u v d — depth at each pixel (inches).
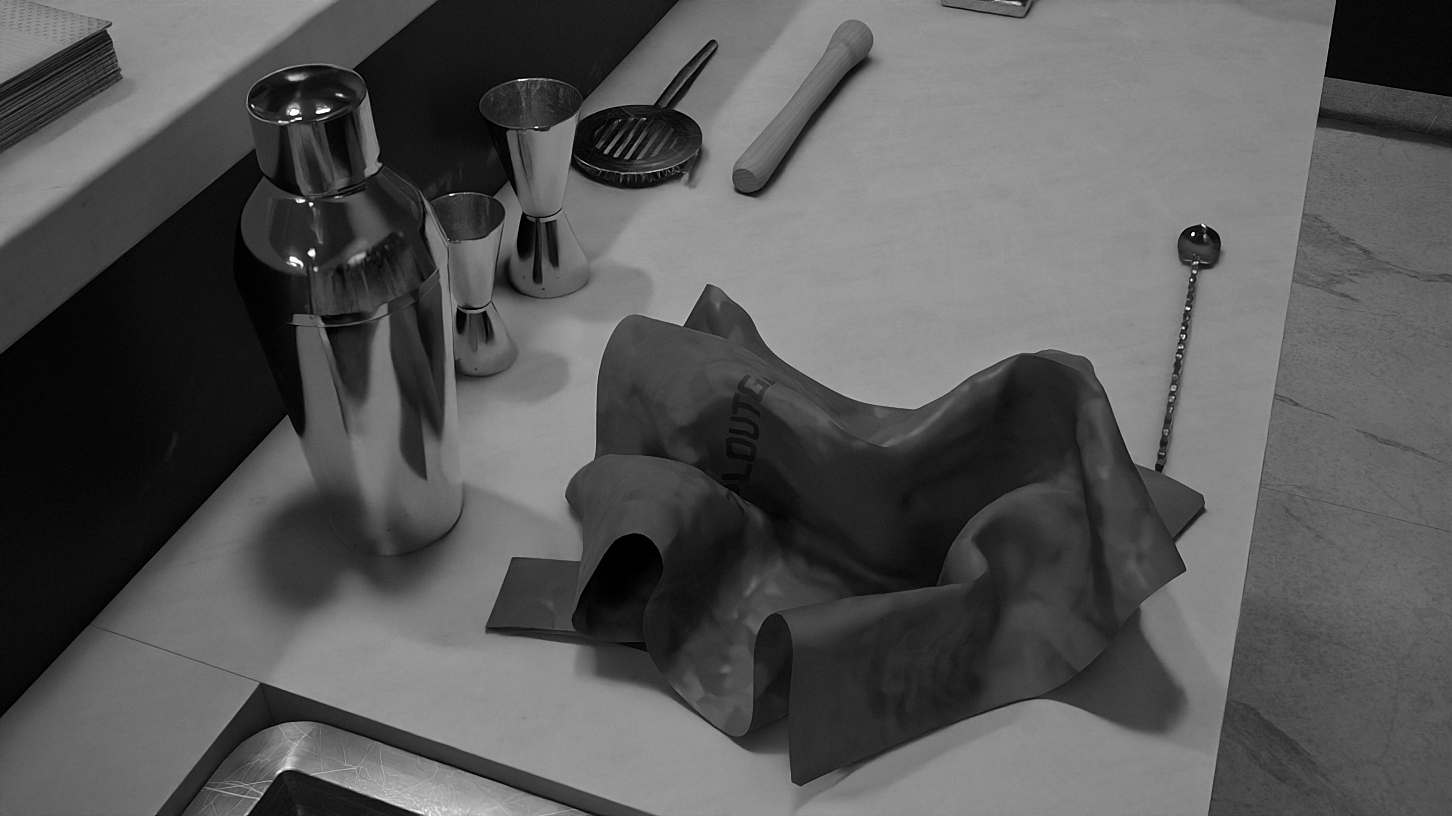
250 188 26.31
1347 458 80.02
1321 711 66.91
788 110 36.67
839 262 33.00
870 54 40.78
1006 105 38.50
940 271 32.71
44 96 22.01
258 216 21.87
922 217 34.40
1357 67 103.66
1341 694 67.65
